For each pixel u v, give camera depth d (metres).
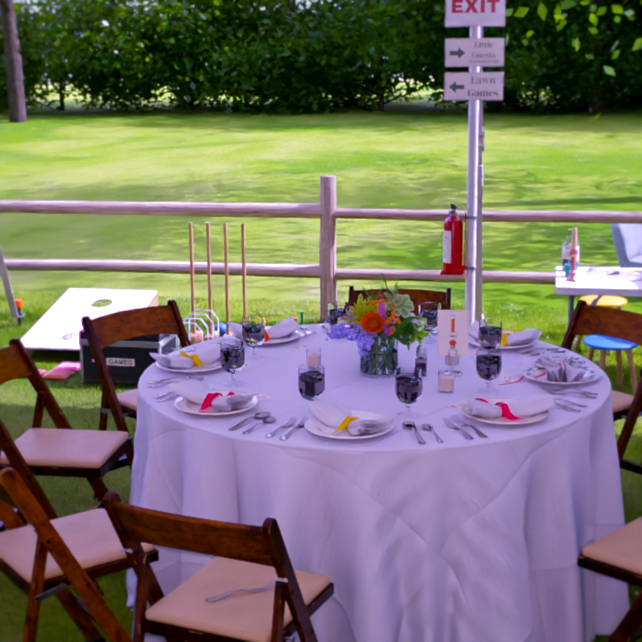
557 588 3.576
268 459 3.365
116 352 6.675
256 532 2.760
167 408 3.679
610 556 3.327
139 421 3.890
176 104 35.964
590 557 3.365
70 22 30.180
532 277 7.850
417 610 3.398
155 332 5.032
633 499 4.995
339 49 31.252
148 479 3.707
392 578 3.362
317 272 8.099
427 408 3.656
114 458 4.250
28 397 6.509
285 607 3.039
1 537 3.484
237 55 31.149
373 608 3.336
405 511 3.341
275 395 3.804
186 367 4.065
